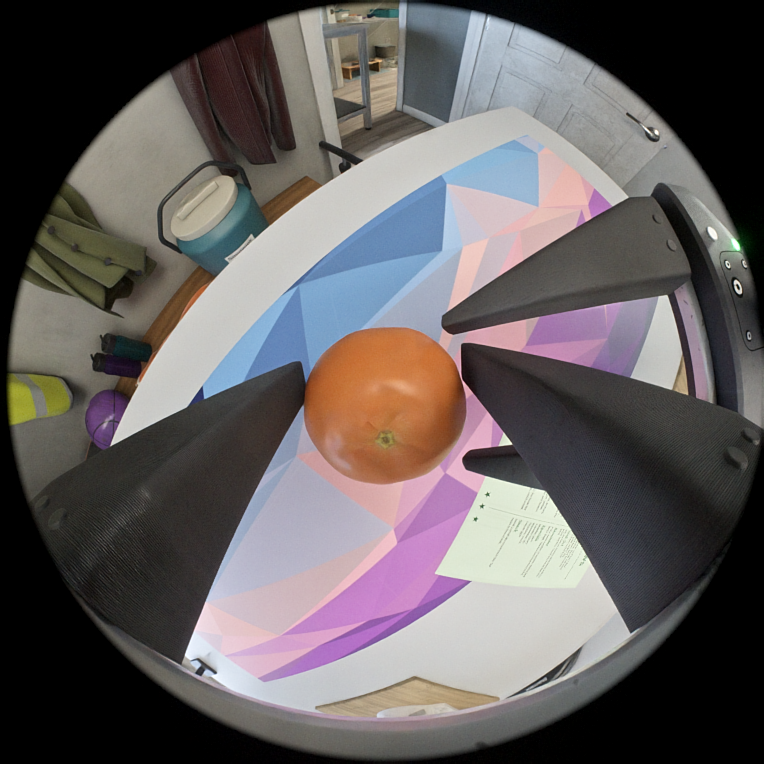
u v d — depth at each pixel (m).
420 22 0.417
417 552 0.270
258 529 0.272
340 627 0.257
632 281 0.054
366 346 0.083
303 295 0.296
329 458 0.086
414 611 0.261
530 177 0.319
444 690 0.229
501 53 0.366
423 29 0.472
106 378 0.599
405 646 0.255
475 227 0.306
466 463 0.083
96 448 0.648
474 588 0.266
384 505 0.276
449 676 0.244
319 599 0.263
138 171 0.268
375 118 1.298
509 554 0.268
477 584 0.266
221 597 0.258
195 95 0.173
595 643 0.305
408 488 0.278
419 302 0.296
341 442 0.080
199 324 0.296
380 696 0.227
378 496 0.277
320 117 0.519
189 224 0.398
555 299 0.070
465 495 0.277
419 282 0.298
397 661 0.251
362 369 0.079
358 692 0.238
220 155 0.375
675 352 0.295
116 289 0.390
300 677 0.242
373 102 1.329
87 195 0.182
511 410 0.061
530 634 0.252
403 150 0.323
